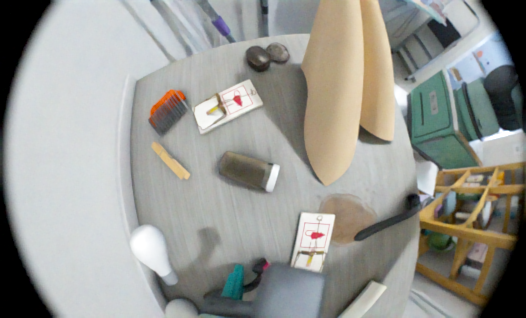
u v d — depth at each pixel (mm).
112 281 96
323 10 104
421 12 512
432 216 557
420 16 564
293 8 800
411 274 164
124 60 186
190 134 205
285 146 200
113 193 160
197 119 200
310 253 168
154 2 232
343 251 180
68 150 86
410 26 749
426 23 564
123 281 114
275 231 187
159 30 297
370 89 136
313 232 178
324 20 110
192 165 199
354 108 125
